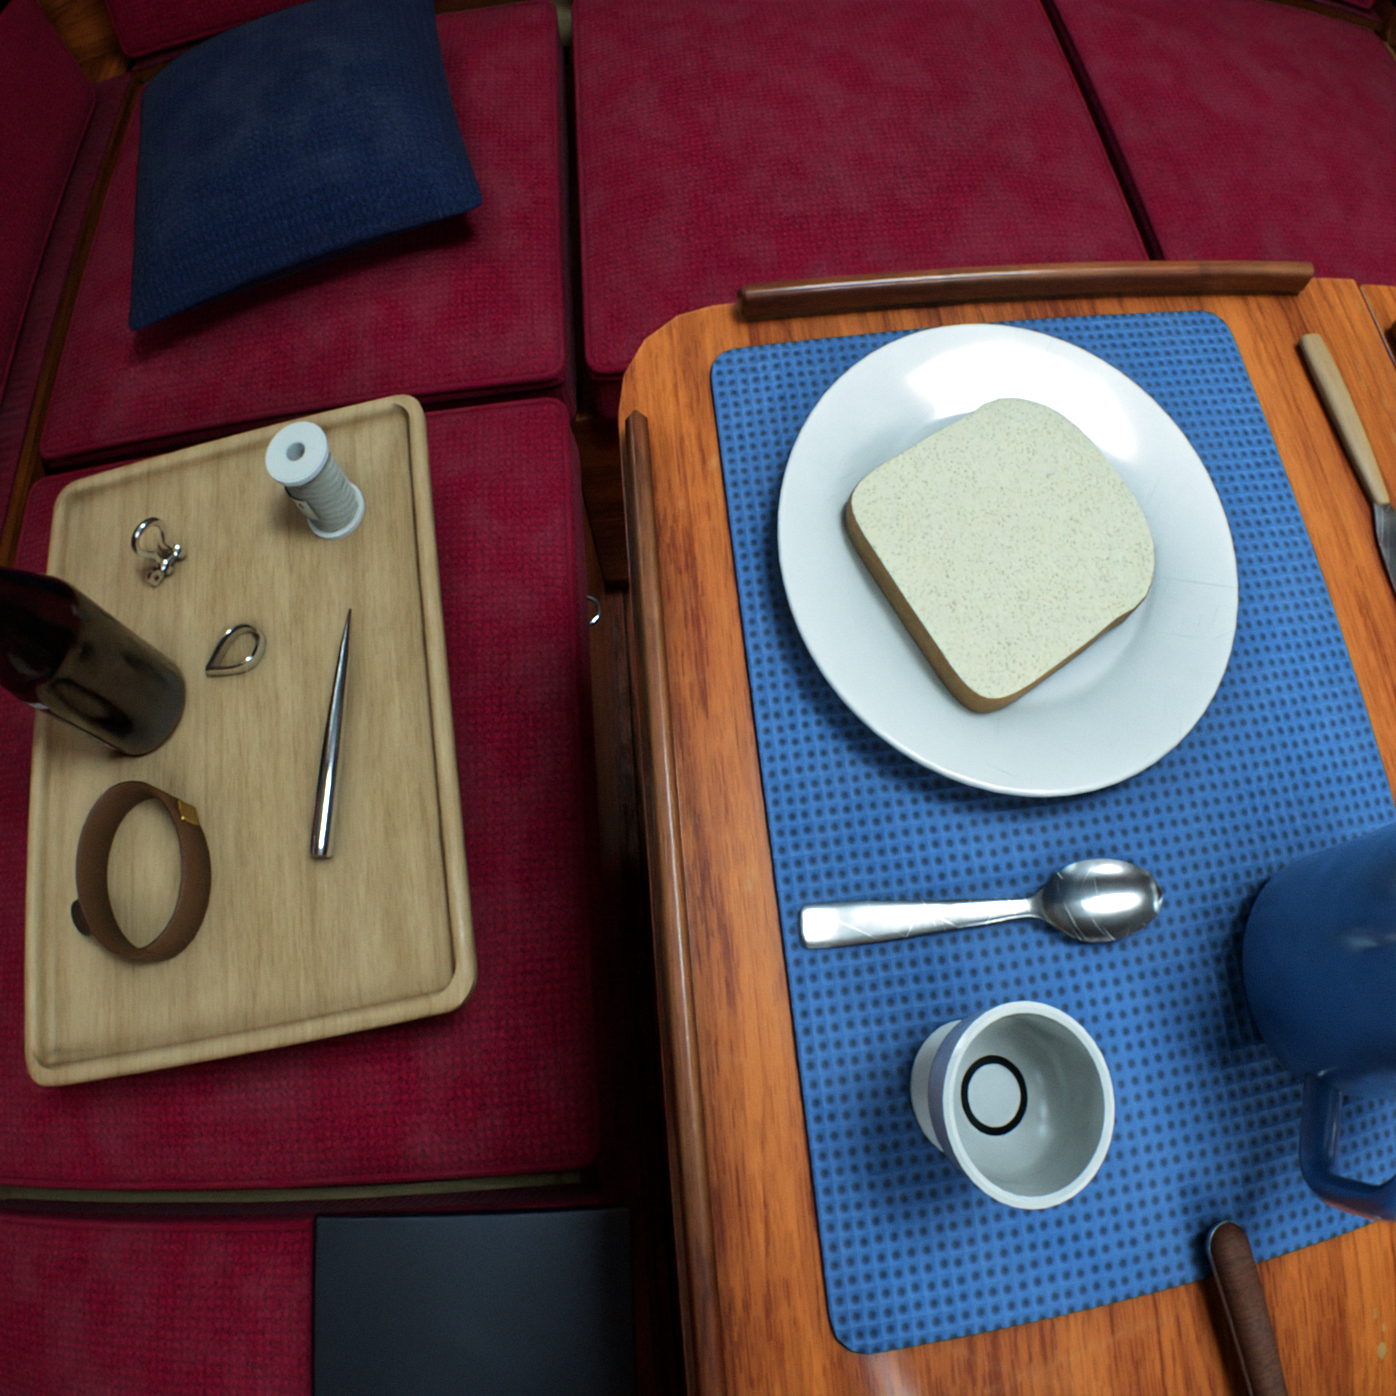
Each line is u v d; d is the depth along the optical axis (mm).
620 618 1143
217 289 699
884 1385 251
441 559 667
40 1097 551
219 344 744
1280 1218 258
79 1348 497
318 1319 485
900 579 309
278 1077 556
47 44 756
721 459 351
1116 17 876
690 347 371
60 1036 496
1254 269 364
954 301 376
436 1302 496
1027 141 802
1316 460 349
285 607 585
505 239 775
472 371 736
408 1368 482
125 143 858
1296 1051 252
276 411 731
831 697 317
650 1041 981
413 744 553
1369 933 212
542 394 755
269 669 570
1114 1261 257
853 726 314
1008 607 304
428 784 545
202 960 511
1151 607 317
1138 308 374
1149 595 319
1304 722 310
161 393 735
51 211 794
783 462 348
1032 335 345
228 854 532
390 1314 491
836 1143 272
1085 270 363
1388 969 203
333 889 525
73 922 490
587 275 769
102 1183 541
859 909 291
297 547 599
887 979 287
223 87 701
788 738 313
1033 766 293
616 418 792
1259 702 313
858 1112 274
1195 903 291
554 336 747
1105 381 340
